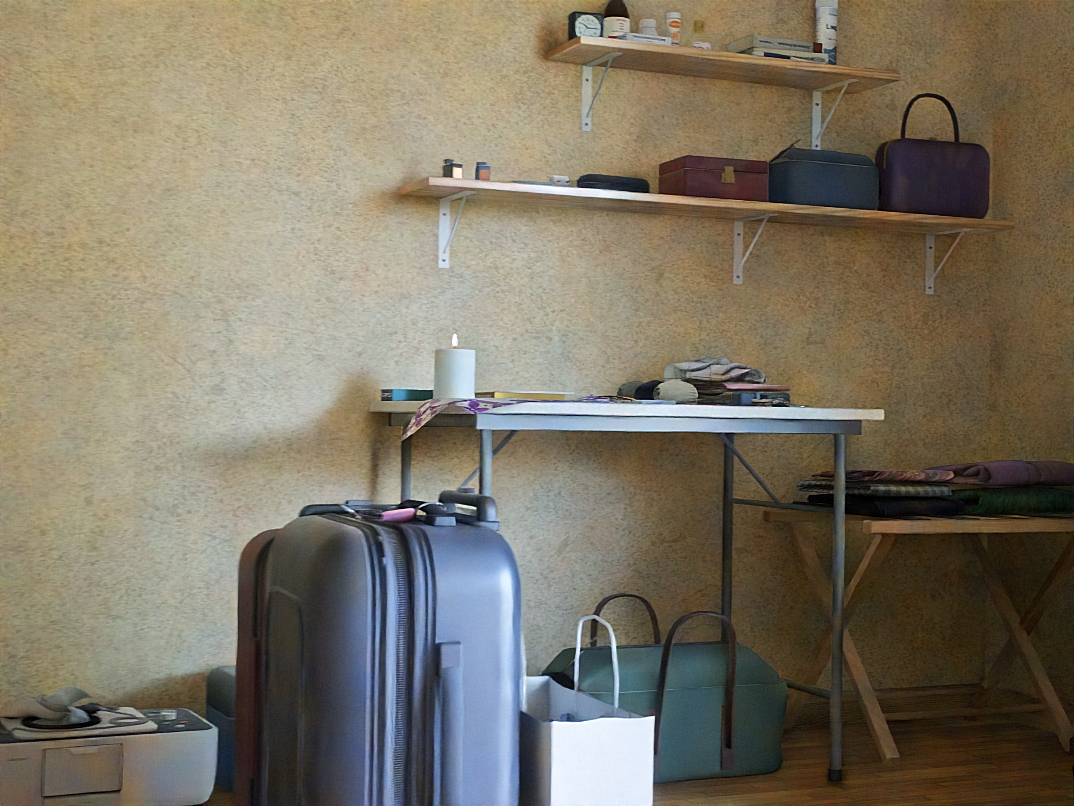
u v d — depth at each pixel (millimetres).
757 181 3562
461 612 1890
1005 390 3959
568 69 3575
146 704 3219
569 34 3488
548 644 3555
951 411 3970
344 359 3377
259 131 3309
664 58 3510
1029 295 3887
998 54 4006
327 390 3363
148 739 2860
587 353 3592
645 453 3647
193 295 3257
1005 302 3965
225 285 3281
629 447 3632
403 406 3182
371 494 3399
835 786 3178
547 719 2266
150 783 2865
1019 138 3930
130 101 3209
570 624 3575
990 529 3453
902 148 3751
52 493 3151
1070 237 3763
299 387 3340
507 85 3519
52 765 2789
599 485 3603
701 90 3704
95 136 3183
